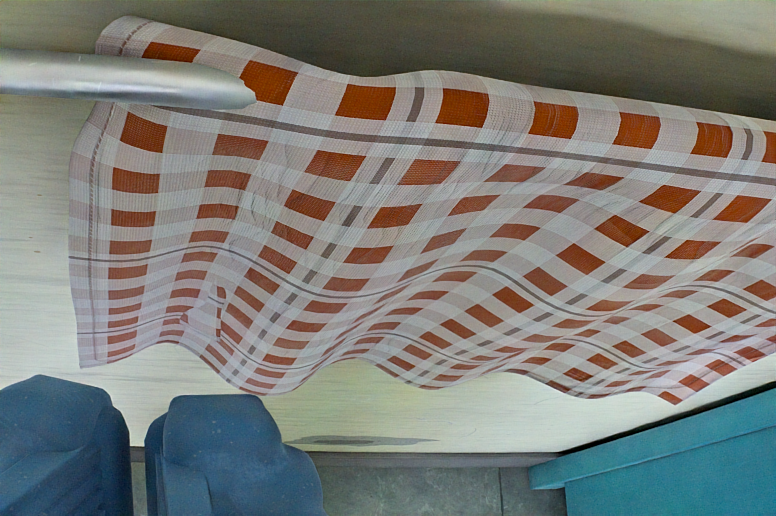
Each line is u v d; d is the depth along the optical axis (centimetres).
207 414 13.5
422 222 33.7
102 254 36.8
